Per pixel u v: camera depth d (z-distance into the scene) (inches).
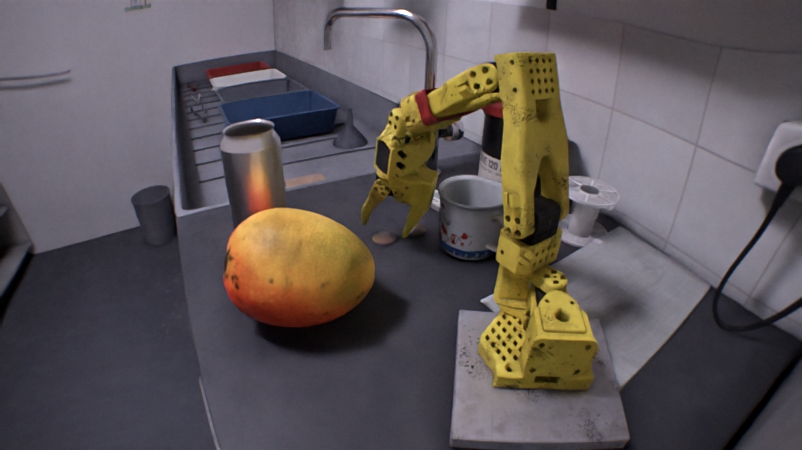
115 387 50.78
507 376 12.59
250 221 14.68
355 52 51.22
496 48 29.44
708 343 14.78
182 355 58.28
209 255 20.14
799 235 14.01
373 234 22.21
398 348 15.43
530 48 26.49
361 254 15.28
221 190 36.95
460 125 27.70
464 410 12.19
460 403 12.43
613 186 23.51
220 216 23.50
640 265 19.85
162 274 75.26
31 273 71.81
